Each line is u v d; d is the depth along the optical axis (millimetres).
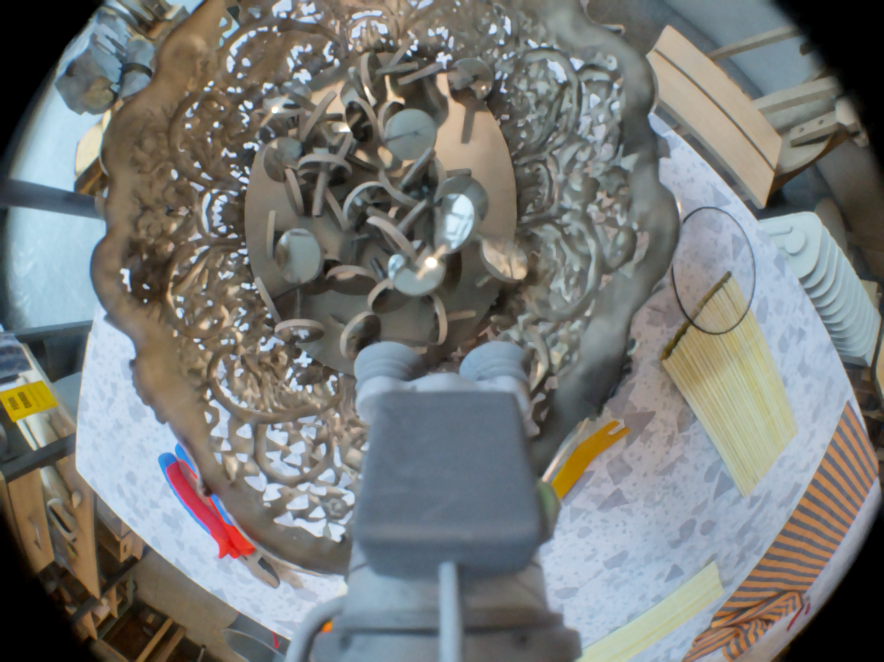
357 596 58
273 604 282
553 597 277
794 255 399
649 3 823
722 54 683
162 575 1157
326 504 144
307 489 149
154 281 144
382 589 56
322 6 143
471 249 198
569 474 254
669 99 440
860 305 360
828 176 862
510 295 192
